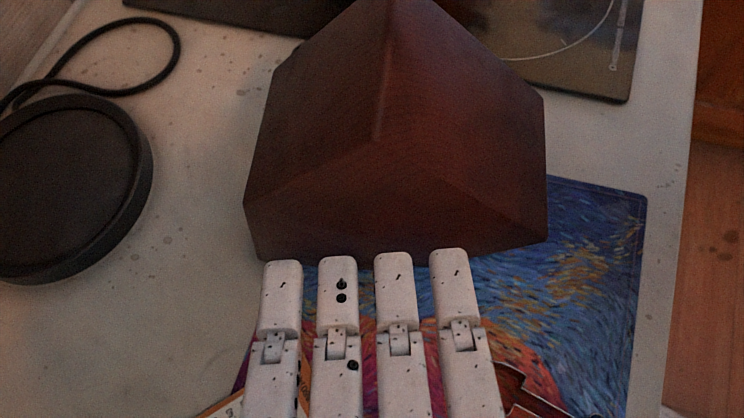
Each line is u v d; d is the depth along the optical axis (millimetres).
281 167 272
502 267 374
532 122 312
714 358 1167
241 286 388
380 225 296
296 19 490
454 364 150
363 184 251
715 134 1357
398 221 288
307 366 356
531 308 359
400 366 151
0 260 402
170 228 415
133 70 492
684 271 1257
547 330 352
